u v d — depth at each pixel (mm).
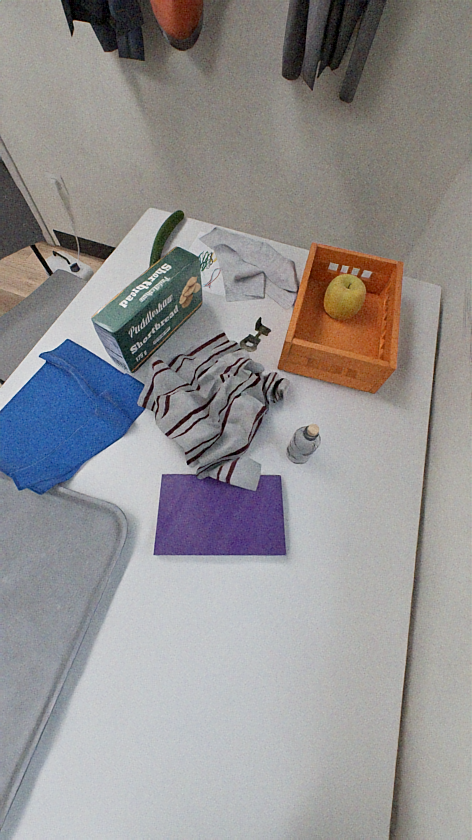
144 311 495
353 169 1007
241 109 977
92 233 1616
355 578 432
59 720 356
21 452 490
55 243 1772
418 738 360
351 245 1213
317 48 700
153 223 751
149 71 976
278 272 682
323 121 934
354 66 727
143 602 410
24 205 858
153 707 364
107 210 1465
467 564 376
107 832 320
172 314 565
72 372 533
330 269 652
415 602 448
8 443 496
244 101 958
